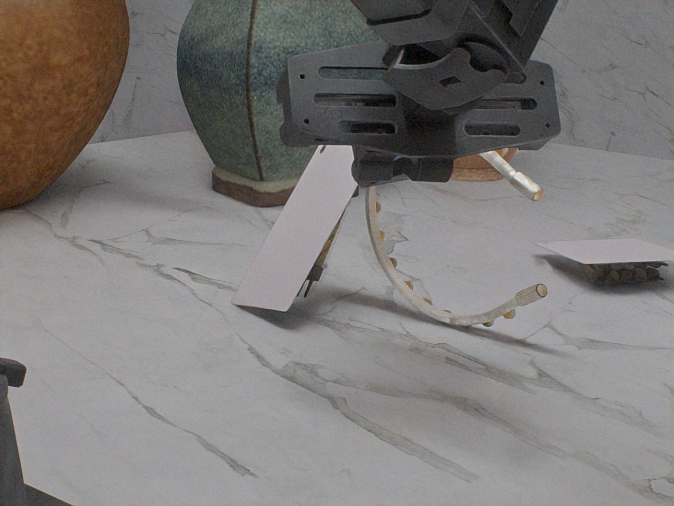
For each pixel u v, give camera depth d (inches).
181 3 70.66
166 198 57.39
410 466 31.83
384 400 35.75
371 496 30.32
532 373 37.62
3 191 54.46
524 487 30.75
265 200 55.81
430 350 39.41
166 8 70.16
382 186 59.47
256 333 40.86
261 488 30.72
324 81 34.52
